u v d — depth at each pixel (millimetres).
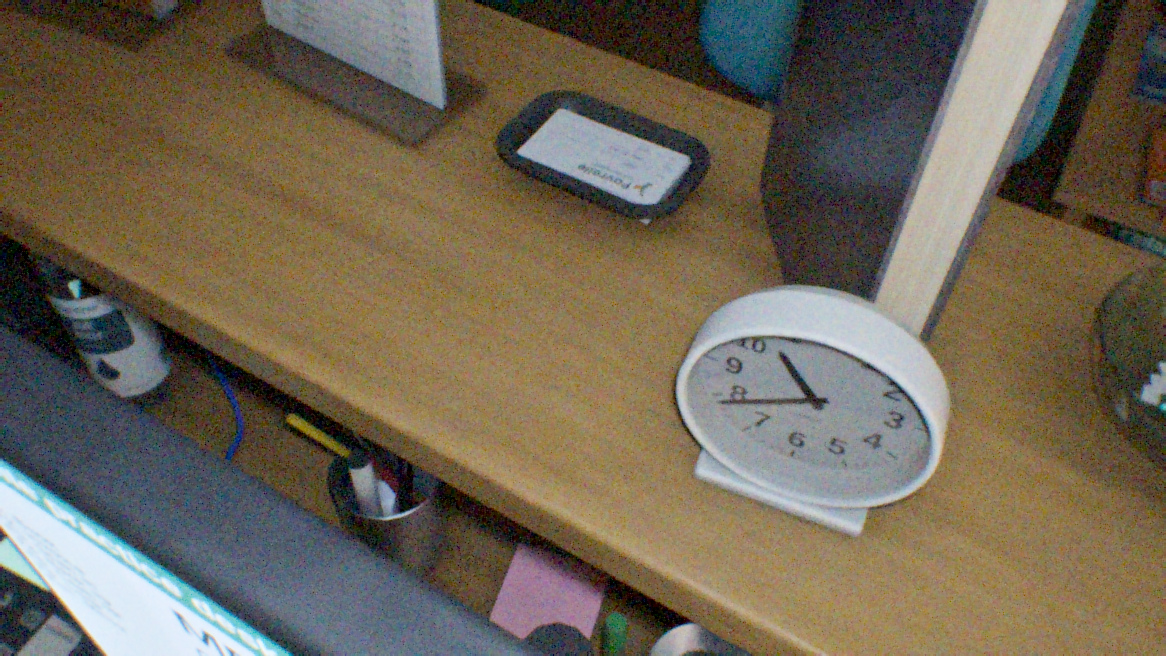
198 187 551
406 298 502
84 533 361
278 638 310
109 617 468
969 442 455
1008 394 474
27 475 350
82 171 557
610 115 575
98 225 529
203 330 498
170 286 502
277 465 833
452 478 457
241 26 654
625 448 447
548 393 466
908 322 425
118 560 361
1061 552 420
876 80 381
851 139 410
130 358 816
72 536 378
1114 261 535
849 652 388
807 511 421
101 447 345
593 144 563
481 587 767
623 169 550
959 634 395
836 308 359
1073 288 521
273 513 330
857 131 403
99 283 532
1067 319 507
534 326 493
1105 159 1623
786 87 500
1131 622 400
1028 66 326
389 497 810
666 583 413
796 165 487
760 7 1250
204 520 328
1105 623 399
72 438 347
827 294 365
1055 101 1122
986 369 484
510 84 622
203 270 510
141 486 335
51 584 499
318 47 628
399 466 738
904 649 390
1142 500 438
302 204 545
